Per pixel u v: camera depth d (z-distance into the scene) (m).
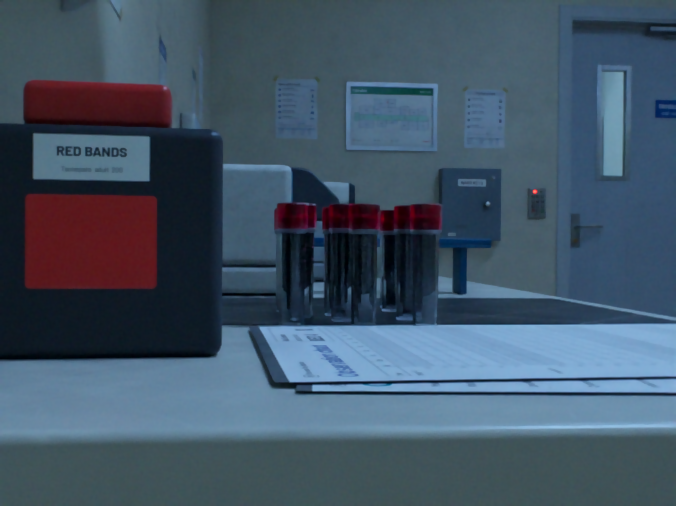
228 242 0.852
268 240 0.856
